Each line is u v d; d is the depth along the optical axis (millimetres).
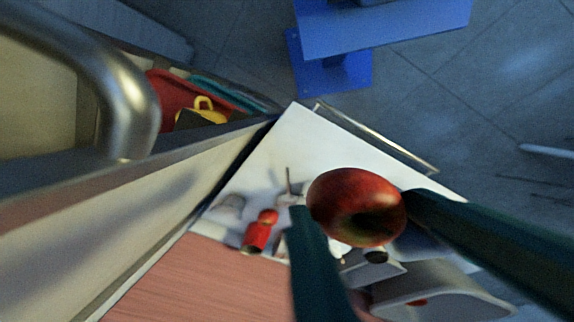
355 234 90
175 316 345
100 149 71
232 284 447
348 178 93
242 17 912
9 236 69
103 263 185
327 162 405
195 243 491
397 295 509
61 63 55
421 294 452
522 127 1107
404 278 530
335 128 357
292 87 1085
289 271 51
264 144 391
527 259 53
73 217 92
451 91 1026
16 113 262
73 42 51
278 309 450
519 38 870
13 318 115
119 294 336
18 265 84
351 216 93
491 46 896
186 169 189
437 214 83
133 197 133
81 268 147
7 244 70
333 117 1170
